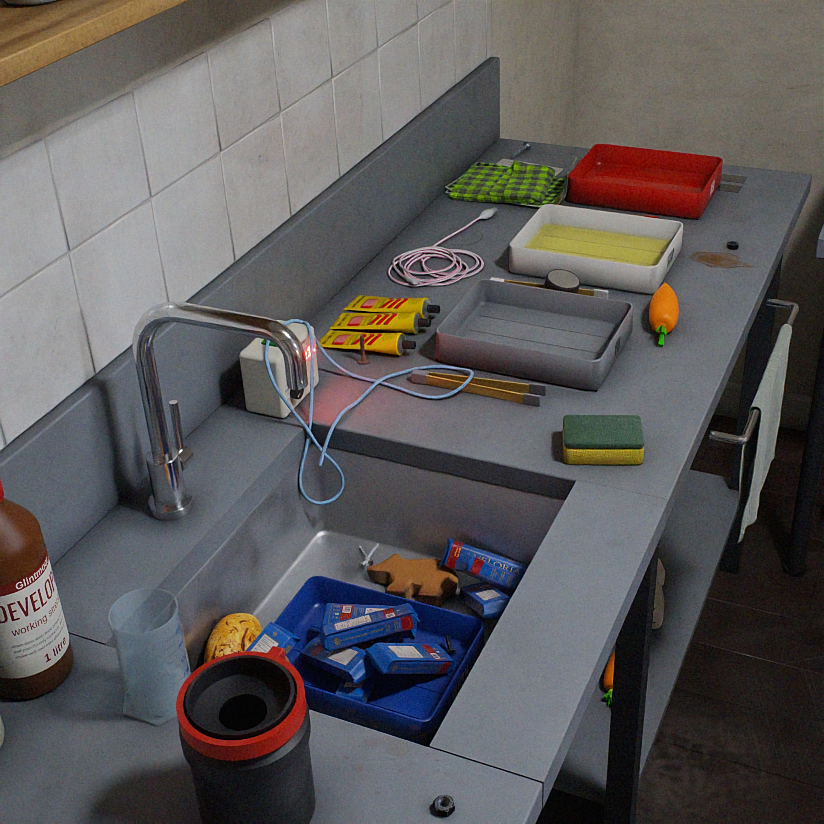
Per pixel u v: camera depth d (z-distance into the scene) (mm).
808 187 2183
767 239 1983
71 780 1102
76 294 1329
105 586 1325
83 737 1145
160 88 1397
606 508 1405
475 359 1664
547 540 1361
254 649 1349
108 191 1346
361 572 1601
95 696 1188
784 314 2979
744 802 2150
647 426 1543
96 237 1342
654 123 2867
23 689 1176
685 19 2716
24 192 1224
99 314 1373
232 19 1514
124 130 1352
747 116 2769
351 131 1857
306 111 1718
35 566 1126
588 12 2797
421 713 1386
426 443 1531
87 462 1378
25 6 1048
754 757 2232
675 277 1884
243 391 1653
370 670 1380
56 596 1172
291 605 1487
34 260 1257
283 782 994
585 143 2964
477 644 1425
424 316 1792
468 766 1097
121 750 1129
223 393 1624
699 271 1897
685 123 2837
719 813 2132
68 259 1306
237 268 1606
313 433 1592
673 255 1903
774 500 2870
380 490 1595
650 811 2142
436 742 1122
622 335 1680
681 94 2806
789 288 2939
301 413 1601
